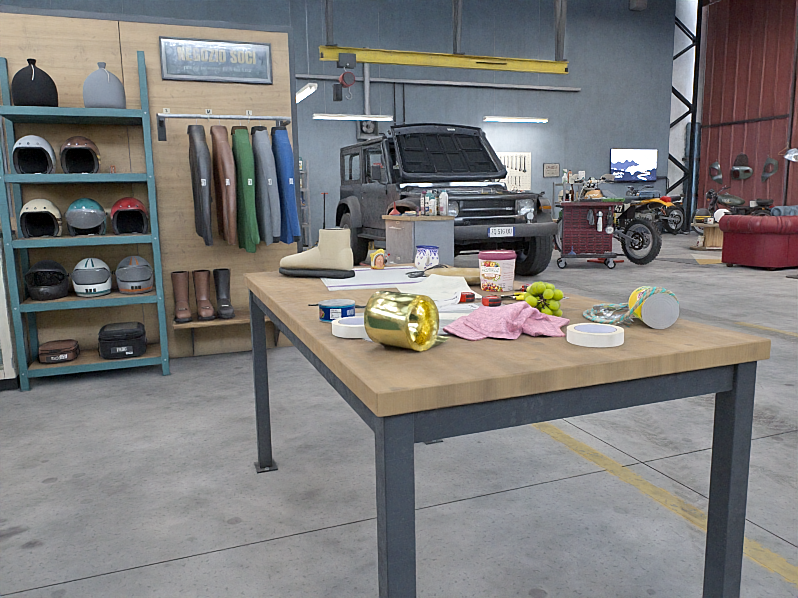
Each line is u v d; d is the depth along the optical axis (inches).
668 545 74.39
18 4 399.87
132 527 80.87
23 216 140.40
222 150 143.87
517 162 542.34
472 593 66.18
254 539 77.46
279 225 149.39
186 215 162.67
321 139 480.31
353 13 475.27
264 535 78.33
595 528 78.46
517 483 91.01
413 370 40.42
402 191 310.53
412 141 325.30
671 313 50.82
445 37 503.80
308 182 461.82
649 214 570.80
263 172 148.21
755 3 543.75
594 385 42.85
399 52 280.88
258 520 82.00
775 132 535.12
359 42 480.00
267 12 453.45
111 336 146.62
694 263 354.44
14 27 143.73
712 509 50.21
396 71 493.52
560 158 557.74
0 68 142.59
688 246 462.66
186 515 83.66
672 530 77.65
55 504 87.41
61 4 408.09
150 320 163.22
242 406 126.96
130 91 153.99
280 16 457.00
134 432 113.91
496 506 84.45
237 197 152.99
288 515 83.14
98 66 143.22
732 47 568.37
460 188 318.58
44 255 152.47
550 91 544.56
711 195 548.53
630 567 70.20
